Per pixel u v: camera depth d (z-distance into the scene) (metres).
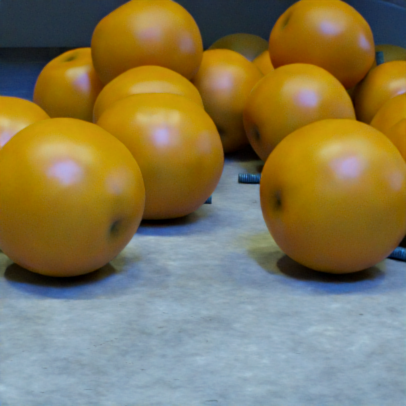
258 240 0.527
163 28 0.626
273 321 0.424
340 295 0.455
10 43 1.256
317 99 0.617
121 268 0.480
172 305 0.438
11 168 0.430
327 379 0.373
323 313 0.434
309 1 0.665
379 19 0.986
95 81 0.677
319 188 0.441
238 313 0.431
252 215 0.569
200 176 0.522
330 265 0.460
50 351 0.389
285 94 0.619
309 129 0.457
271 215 0.467
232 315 0.429
